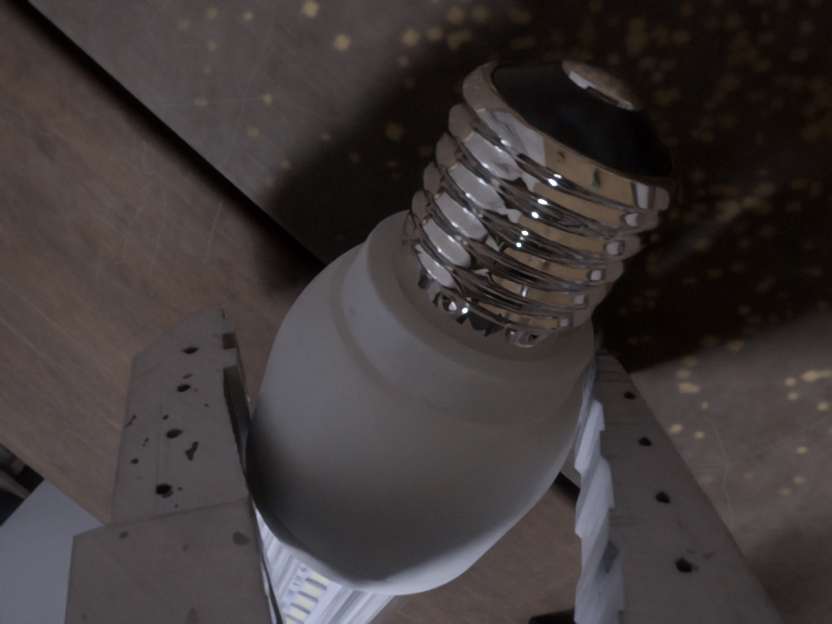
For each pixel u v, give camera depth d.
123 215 0.120
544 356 0.068
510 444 0.068
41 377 0.167
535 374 0.066
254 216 0.113
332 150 0.098
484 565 0.153
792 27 0.069
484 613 0.167
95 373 0.156
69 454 0.188
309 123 0.097
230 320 0.102
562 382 0.068
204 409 0.081
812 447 0.103
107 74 0.107
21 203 0.128
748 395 0.101
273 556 0.116
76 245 0.130
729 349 0.098
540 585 0.151
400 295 0.068
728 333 0.096
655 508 0.070
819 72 0.071
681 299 0.095
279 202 0.107
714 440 0.109
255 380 0.137
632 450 0.078
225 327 0.100
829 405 0.097
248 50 0.092
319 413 0.070
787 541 0.118
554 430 0.072
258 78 0.095
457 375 0.064
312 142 0.099
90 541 0.051
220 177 0.113
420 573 0.082
